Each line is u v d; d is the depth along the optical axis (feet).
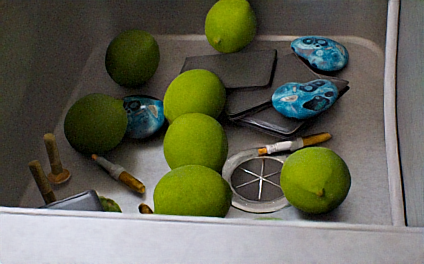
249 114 2.239
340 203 1.851
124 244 0.849
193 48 2.662
